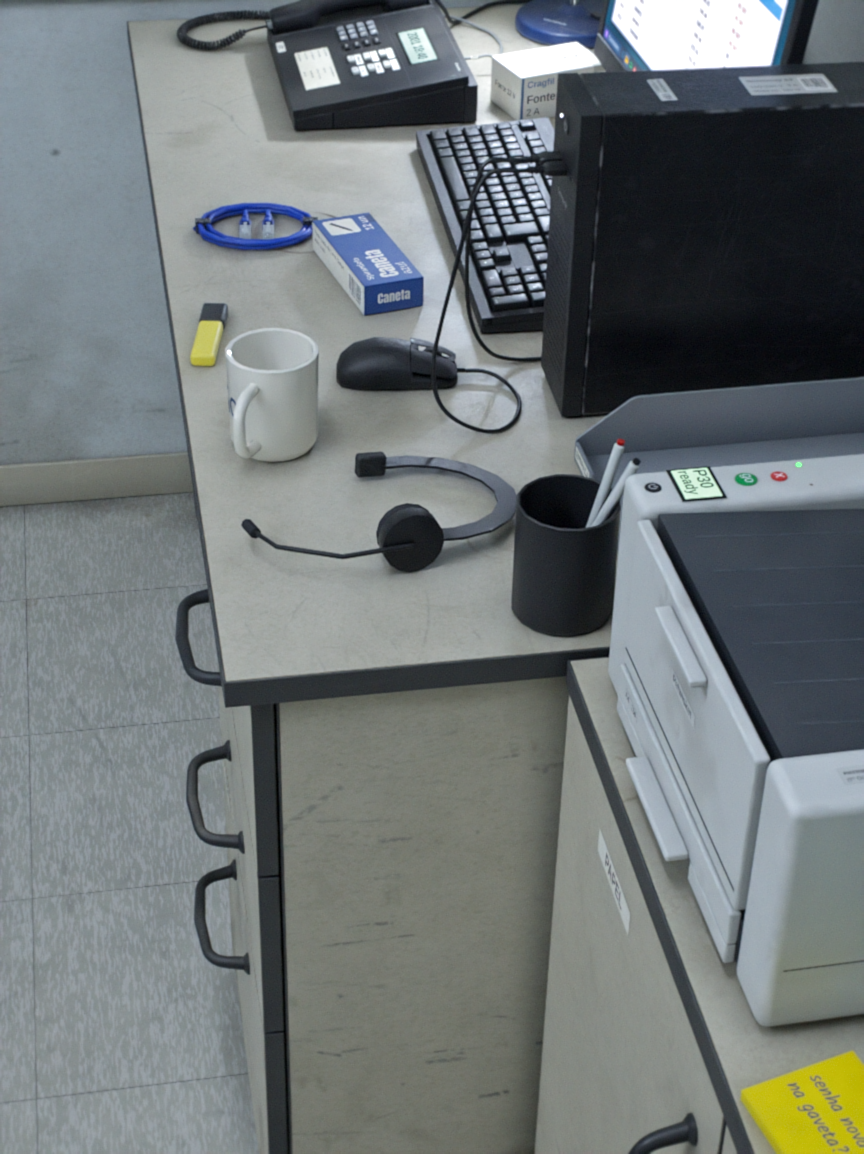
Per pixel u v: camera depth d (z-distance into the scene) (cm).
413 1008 176.9
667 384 183.1
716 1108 124.4
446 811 164.3
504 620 158.7
